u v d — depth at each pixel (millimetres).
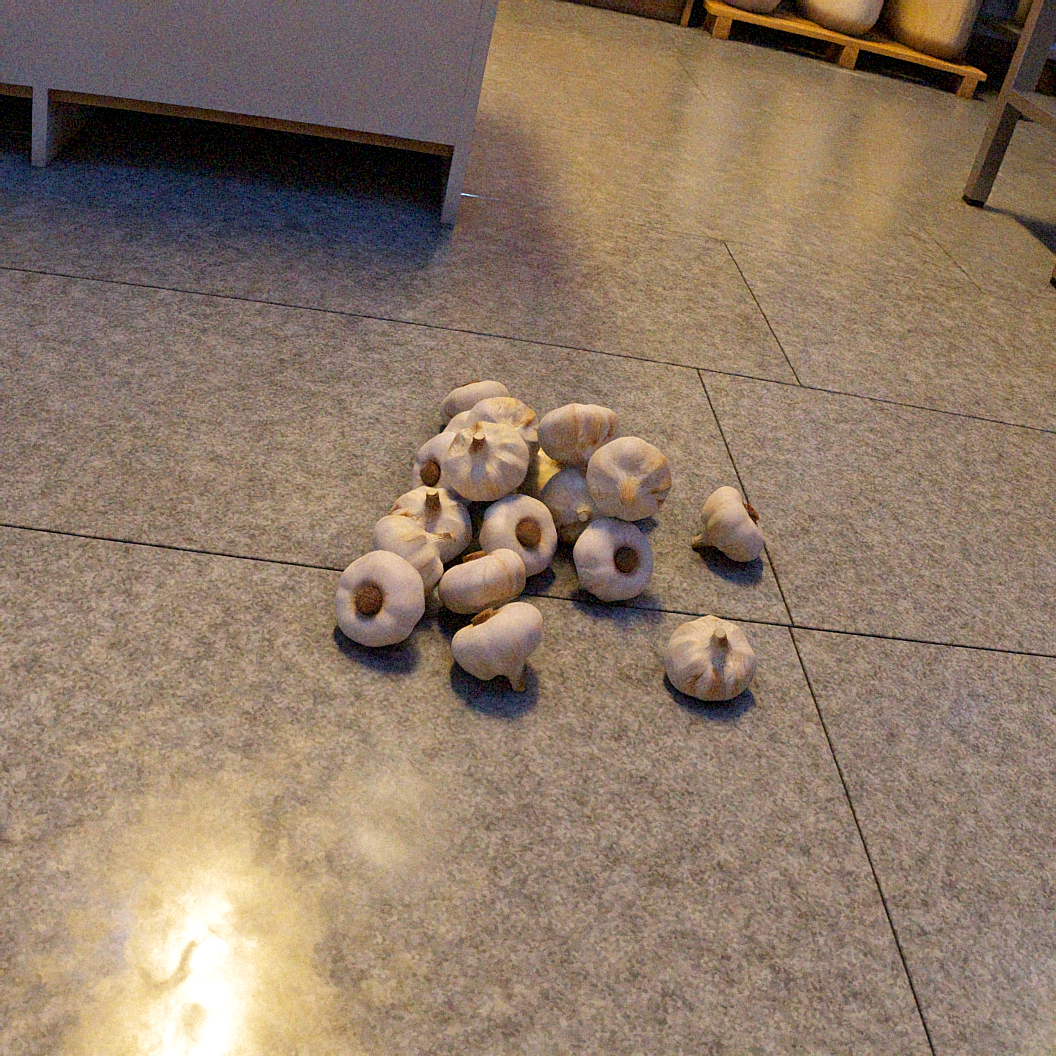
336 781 668
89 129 1483
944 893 679
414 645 778
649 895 641
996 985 626
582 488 876
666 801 704
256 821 632
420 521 836
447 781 684
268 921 580
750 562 935
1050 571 1017
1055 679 883
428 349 1131
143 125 1529
